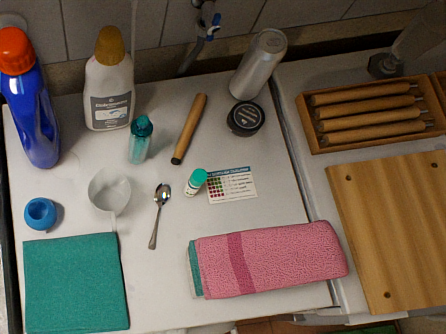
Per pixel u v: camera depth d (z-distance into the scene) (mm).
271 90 893
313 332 1527
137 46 843
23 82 602
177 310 748
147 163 825
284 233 647
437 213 758
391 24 895
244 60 756
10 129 858
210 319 741
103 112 762
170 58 900
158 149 831
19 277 777
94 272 762
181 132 839
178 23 792
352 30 896
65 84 940
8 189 893
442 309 908
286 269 633
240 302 747
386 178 780
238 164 816
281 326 1537
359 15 849
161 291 758
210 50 893
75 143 843
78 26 761
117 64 638
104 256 767
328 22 875
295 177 805
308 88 852
